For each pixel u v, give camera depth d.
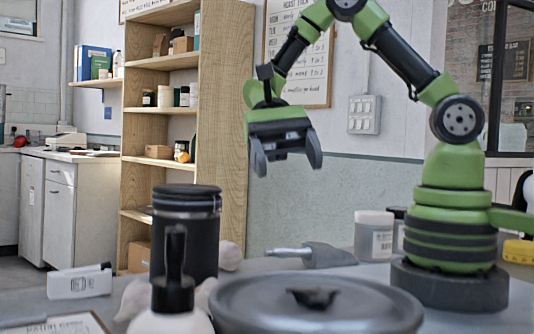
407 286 0.858
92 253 3.893
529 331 0.758
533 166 2.824
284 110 0.869
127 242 3.862
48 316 0.778
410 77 0.895
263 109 0.868
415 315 0.496
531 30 6.459
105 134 4.927
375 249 1.194
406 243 0.893
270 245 3.087
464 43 7.117
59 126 5.090
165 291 0.428
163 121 3.975
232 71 3.138
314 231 2.810
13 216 4.758
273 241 3.067
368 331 0.450
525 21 6.515
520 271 1.190
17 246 4.855
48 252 4.179
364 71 2.529
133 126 3.841
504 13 2.648
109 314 0.805
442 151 0.864
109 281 0.894
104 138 4.944
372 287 0.603
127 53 3.788
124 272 3.773
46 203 4.236
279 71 0.924
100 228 3.917
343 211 2.654
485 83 6.885
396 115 2.414
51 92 5.455
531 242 1.287
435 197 0.857
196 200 0.831
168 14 3.504
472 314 0.816
